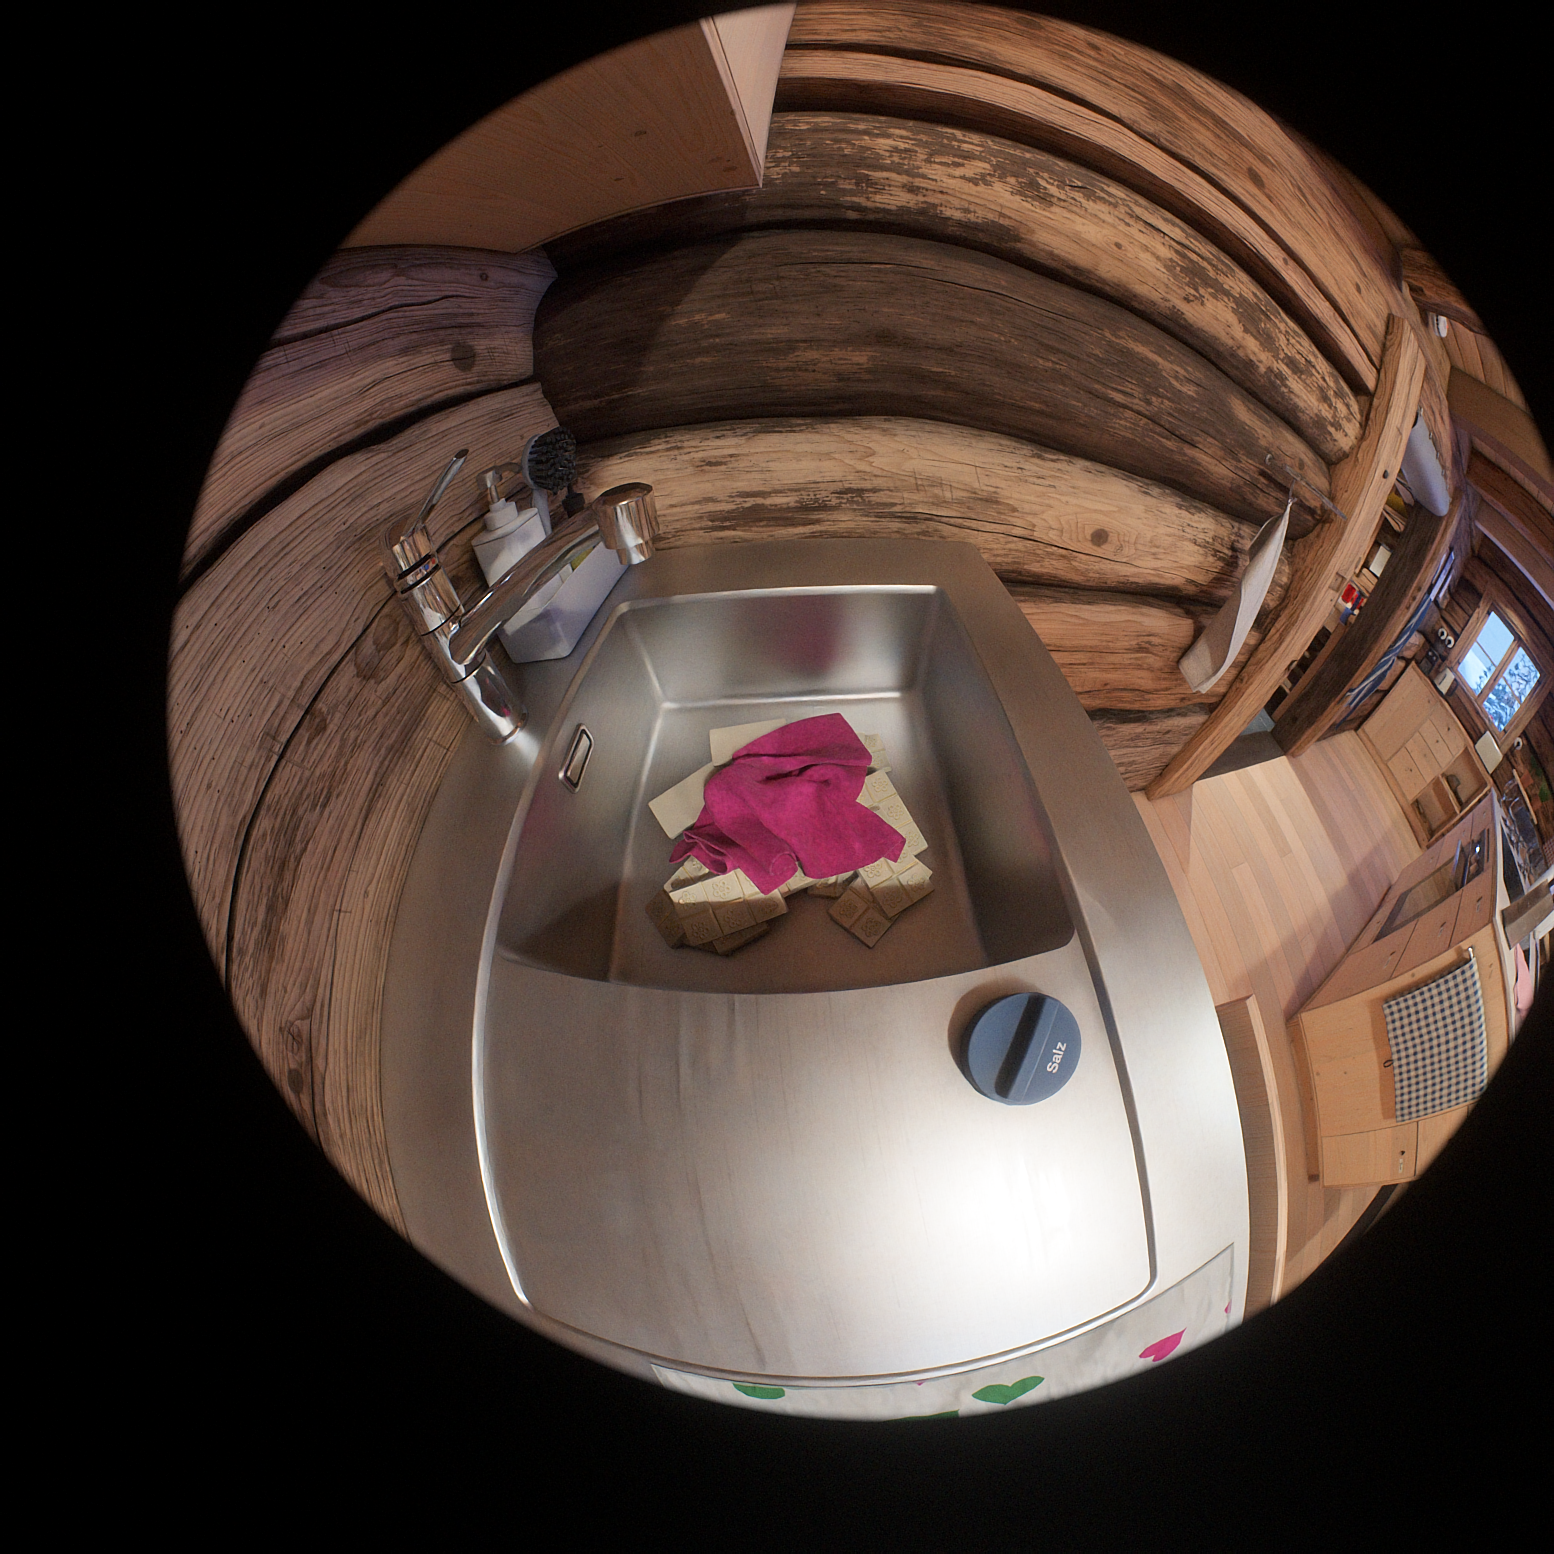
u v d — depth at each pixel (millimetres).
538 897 219
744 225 229
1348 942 770
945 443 492
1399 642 830
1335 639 1259
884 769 490
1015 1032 158
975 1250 69
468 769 233
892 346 355
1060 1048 149
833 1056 159
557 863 256
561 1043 129
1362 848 1094
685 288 257
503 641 302
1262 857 1141
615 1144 95
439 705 226
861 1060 158
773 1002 177
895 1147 122
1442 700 891
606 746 372
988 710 353
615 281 223
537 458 231
